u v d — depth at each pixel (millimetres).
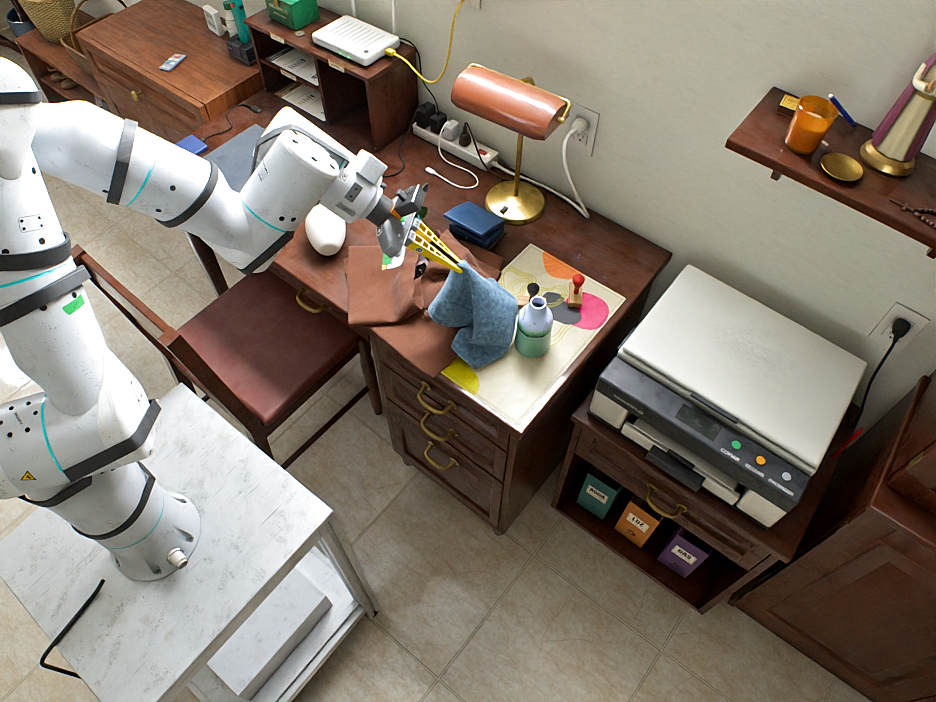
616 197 1510
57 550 1063
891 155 941
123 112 2217
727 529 1320
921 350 1231
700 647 1682
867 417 1436
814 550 1288
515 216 1521
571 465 1621
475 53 1494
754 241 1336
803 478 1145
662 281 1594
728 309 1331
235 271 2444
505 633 1707
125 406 761
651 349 1272
